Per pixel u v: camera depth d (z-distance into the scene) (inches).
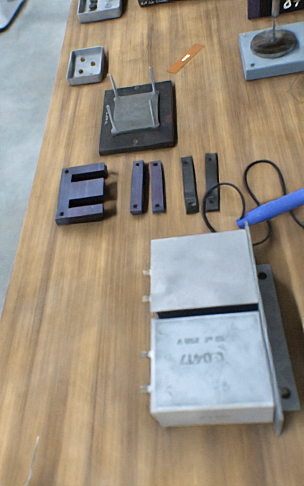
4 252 68.22
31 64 101.00
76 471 16.87
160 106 28.94
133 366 18.91
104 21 37.96
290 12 33.59
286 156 24.88
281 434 16.42
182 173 25.24
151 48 34.21
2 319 21.53
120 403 18.07
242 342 16.07
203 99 29.34
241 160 25.32
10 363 20.03
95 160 27.52
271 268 20.67
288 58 28.89
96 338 20.02
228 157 25.65
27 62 101.79
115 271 22.09
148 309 20.45
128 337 19.77
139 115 28.37
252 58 29.62
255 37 30.46
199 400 15.14
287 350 18.08
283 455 16.02
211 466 16.18
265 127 26.64
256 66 29.02
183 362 16.04
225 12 35.37
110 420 17.74
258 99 28.33
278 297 19.71
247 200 23.43
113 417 17.79
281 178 23.75
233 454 16.29
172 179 25.36
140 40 35.18
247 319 16.57
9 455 17.66
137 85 30.81
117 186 25.78
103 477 16.59
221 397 15.06
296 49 29.31
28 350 20.26
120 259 22.50
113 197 25.29
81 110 30.95
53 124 30.50
